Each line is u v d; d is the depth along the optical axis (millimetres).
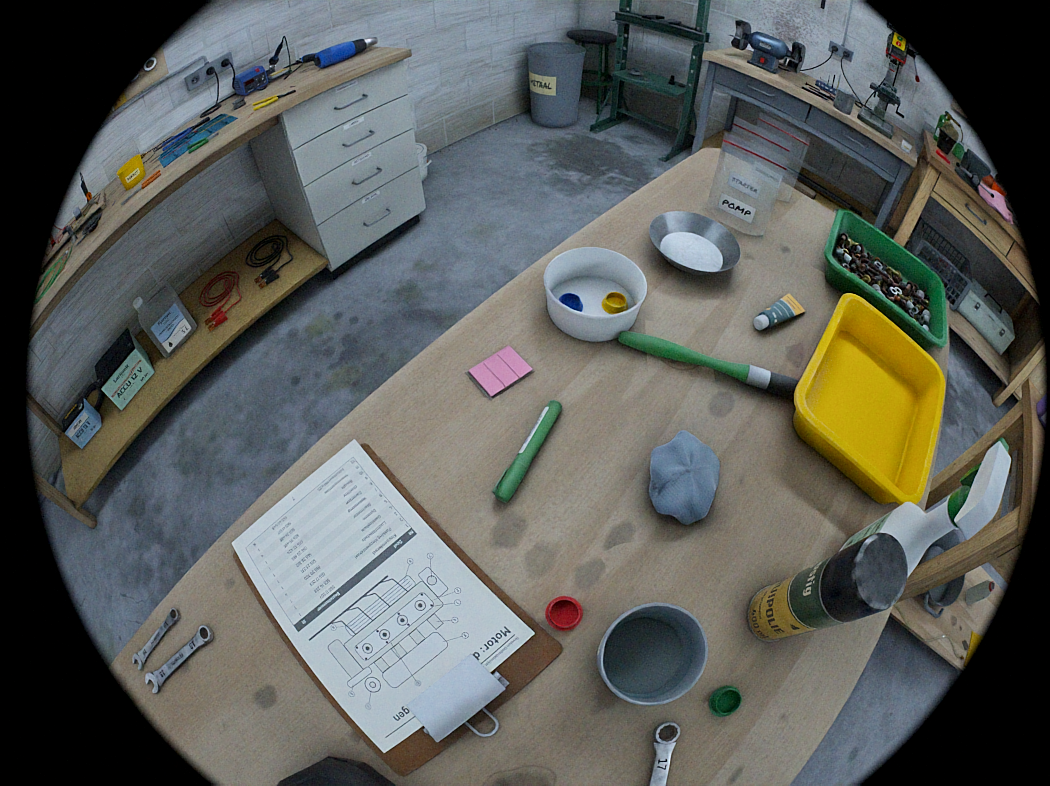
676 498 454
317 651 388
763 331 627
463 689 372
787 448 525
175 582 1127
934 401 503
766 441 531
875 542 261
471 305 1777
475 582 441
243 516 468
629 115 2578
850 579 255
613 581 446
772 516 478
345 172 1515
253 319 1562
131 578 1096
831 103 1504
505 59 2347
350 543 457
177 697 321
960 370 1659
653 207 782
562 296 635
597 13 2362
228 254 1786
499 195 2190
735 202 720
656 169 2379
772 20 1665
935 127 1375
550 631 418
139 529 1211
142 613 1031
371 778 292
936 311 634
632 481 506
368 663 387
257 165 1634
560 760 339
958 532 1202
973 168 972
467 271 1881
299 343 1683
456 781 322
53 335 1072
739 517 479
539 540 470
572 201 2164
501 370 576
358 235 1767
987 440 761
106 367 1216
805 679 367
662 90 2190
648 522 480
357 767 298
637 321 631
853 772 764
